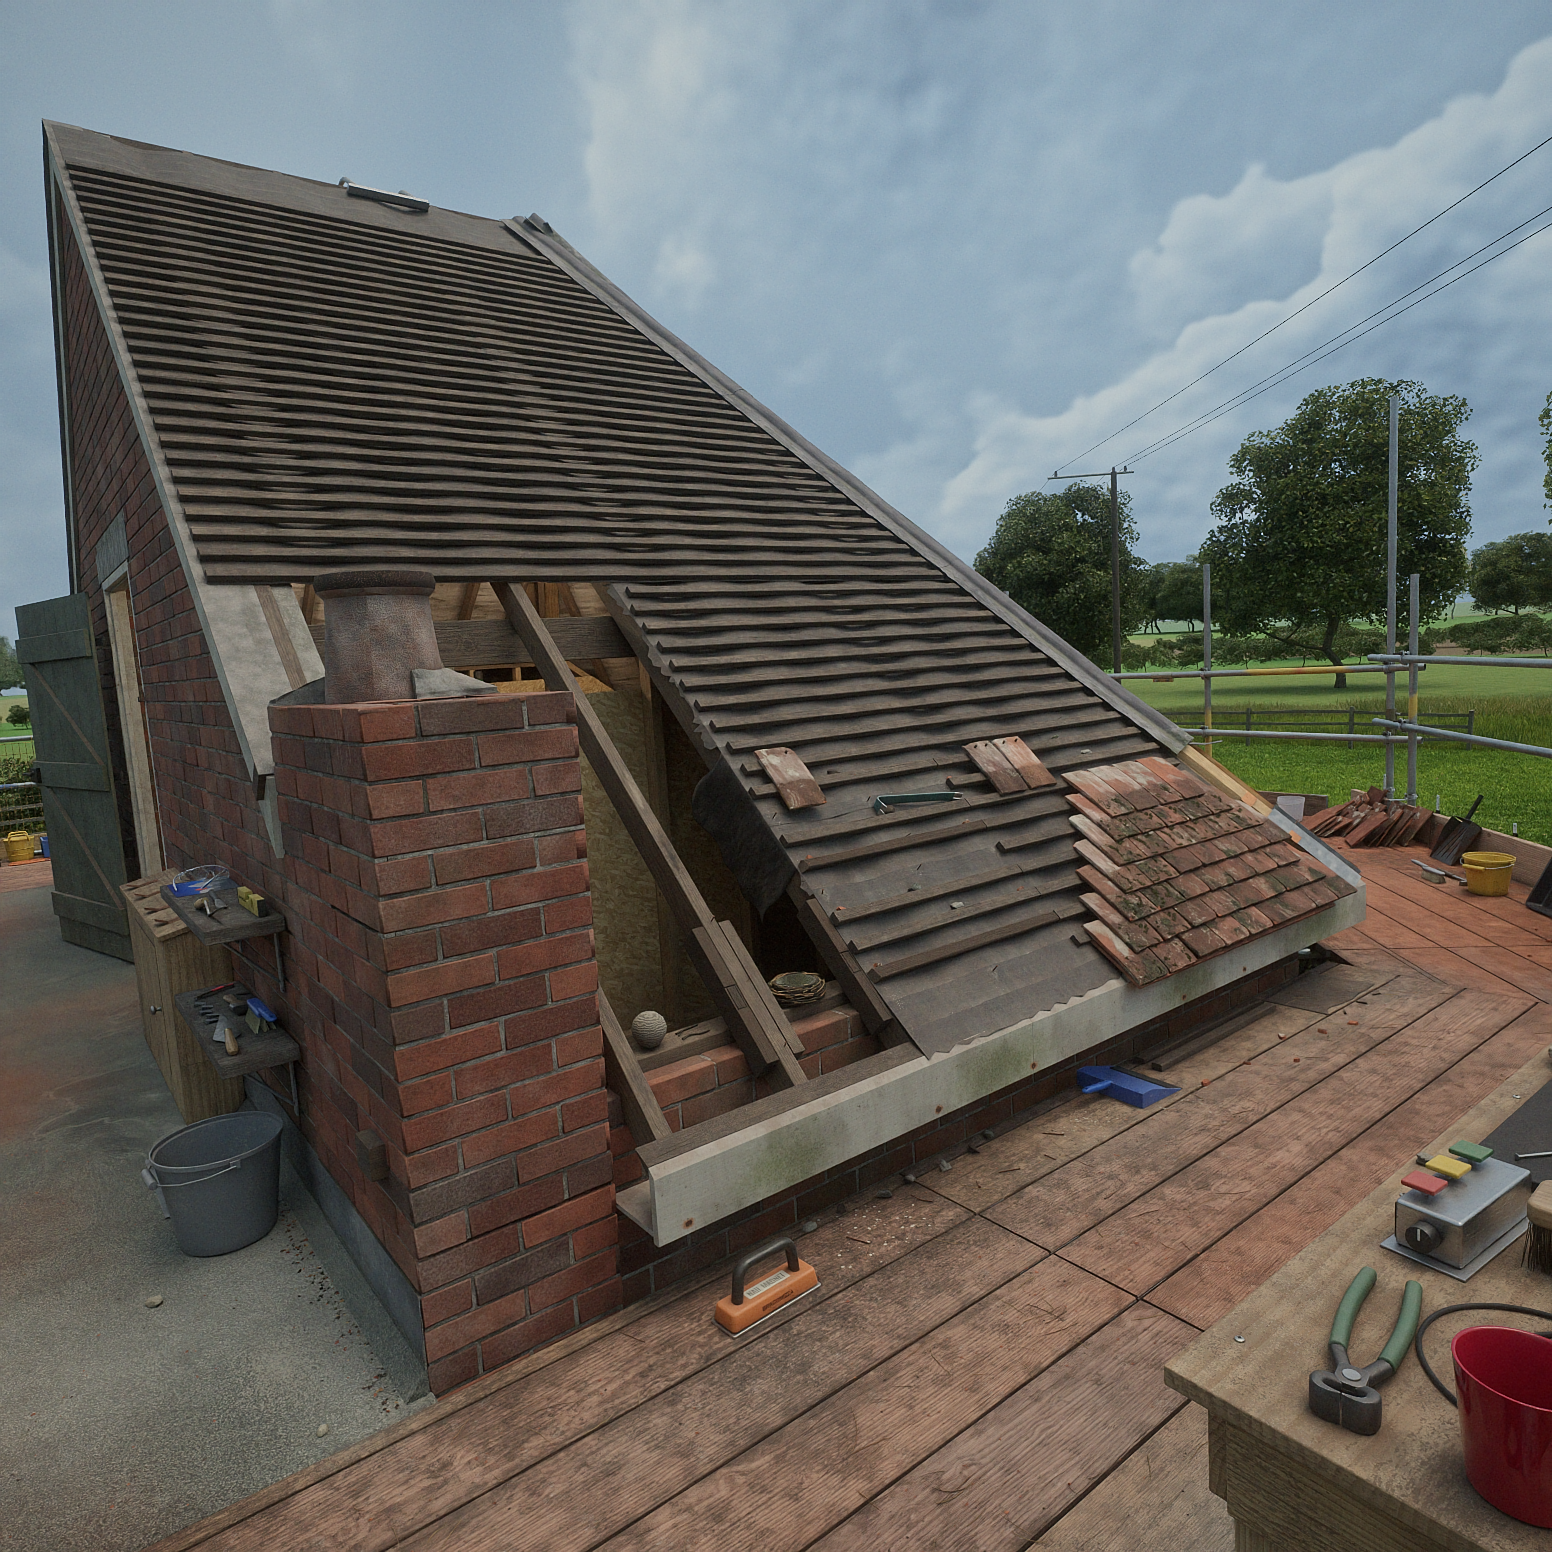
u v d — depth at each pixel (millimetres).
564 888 2209
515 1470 1871
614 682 9280
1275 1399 806
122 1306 2447
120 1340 2320
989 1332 2165
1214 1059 3461
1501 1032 3544
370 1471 1890
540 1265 2223
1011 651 4580
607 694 3855
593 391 4768
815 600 4159
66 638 5398
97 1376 2203
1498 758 26917
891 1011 2802
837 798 3370
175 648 3624
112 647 5312
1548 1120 1191
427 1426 2002
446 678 2457
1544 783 22790
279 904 2725
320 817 2249
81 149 4523
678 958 4028
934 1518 1715
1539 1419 663
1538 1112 1211
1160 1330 2140
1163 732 4464
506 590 3514
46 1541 1782
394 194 5413
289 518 3261
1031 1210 2616
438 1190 2073
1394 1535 744
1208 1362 850
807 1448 1881
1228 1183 2687
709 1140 2301
